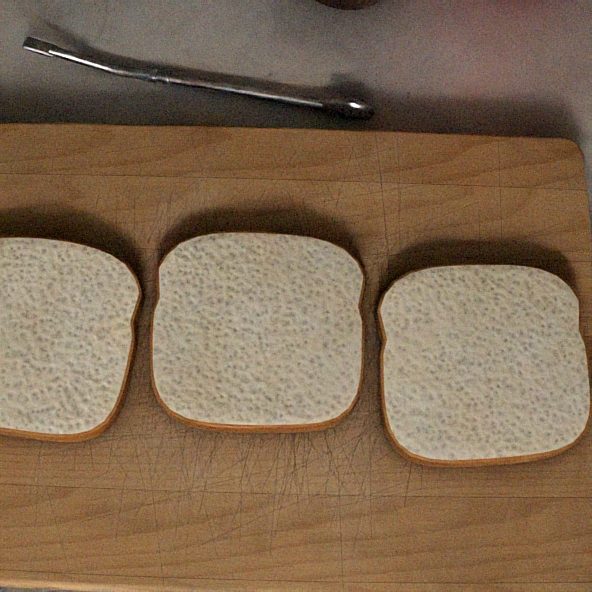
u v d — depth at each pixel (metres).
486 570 0.506
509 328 0.534
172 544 0.506
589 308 0.553
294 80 0.619
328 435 0.526
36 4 0.632
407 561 0.507
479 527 0.513
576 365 0.529
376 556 0.507
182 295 0.535
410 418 0.517
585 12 0.642
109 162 0.573
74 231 0.559
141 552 0.504
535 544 0.511
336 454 0.523
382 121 0.611
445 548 0.509
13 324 0.527
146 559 0.503
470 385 0.524
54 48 0.606
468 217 0.568
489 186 0.575
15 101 0.609
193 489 0.515
